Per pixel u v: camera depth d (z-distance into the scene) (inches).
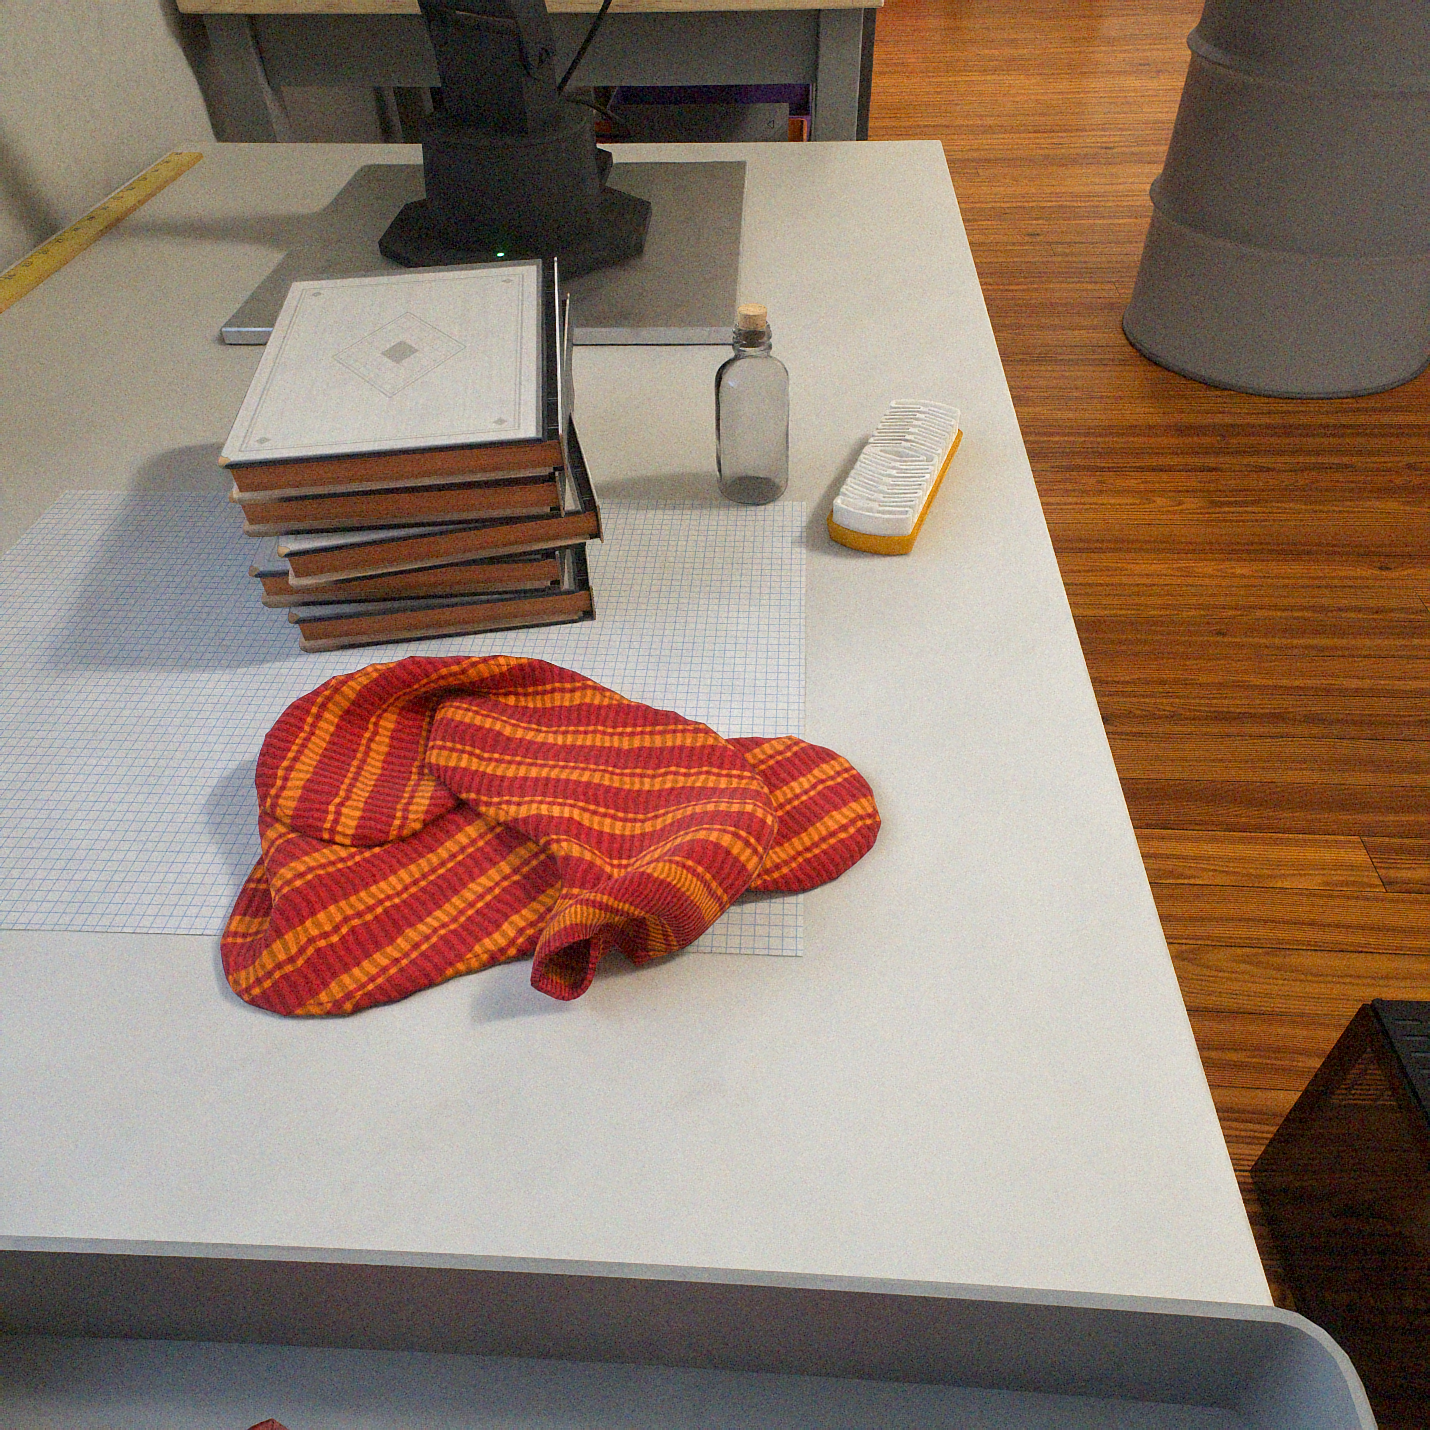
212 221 37.26
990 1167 12.91
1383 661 64.52
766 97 98.74
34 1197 13.00
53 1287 11.05
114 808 17.48
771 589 21.32
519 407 18.54
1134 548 73.59
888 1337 10.61
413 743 17.99
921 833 16.68
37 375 28.95
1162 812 56.37
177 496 24.37
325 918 15.05
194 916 15.87
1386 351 85.72
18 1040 14.52
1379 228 79.02
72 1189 13.05
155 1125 13.59
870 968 14.94
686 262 32.49
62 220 38.25
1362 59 73.11
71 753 18.43
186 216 37.65
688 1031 14.31
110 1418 11.22
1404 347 86.18
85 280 33.64
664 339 29.38
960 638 20.10
